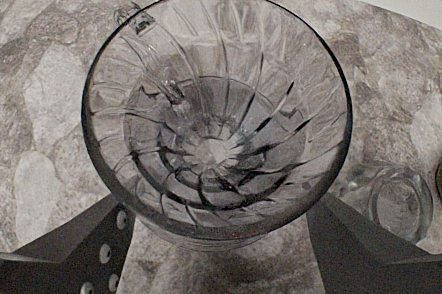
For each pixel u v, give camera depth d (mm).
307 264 172
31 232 164
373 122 204
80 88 196
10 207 167
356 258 82
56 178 176
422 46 232
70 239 79
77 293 75
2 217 165
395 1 248
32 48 204
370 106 208
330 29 226
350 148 196
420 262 55
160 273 165
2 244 159
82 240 80
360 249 80
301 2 233
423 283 53
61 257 71
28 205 169
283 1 232
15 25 210
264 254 172
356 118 204
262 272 169
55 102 192
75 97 194
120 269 104
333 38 224
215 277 166
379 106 208
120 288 160
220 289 164
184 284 164
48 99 192
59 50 205
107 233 95
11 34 207
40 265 60
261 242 174
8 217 165
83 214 94
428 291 51
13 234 162
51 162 179
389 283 65
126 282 161
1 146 179
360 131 201
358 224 89
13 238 161
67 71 200
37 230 165
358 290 80
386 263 70
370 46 225
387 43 228
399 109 209
